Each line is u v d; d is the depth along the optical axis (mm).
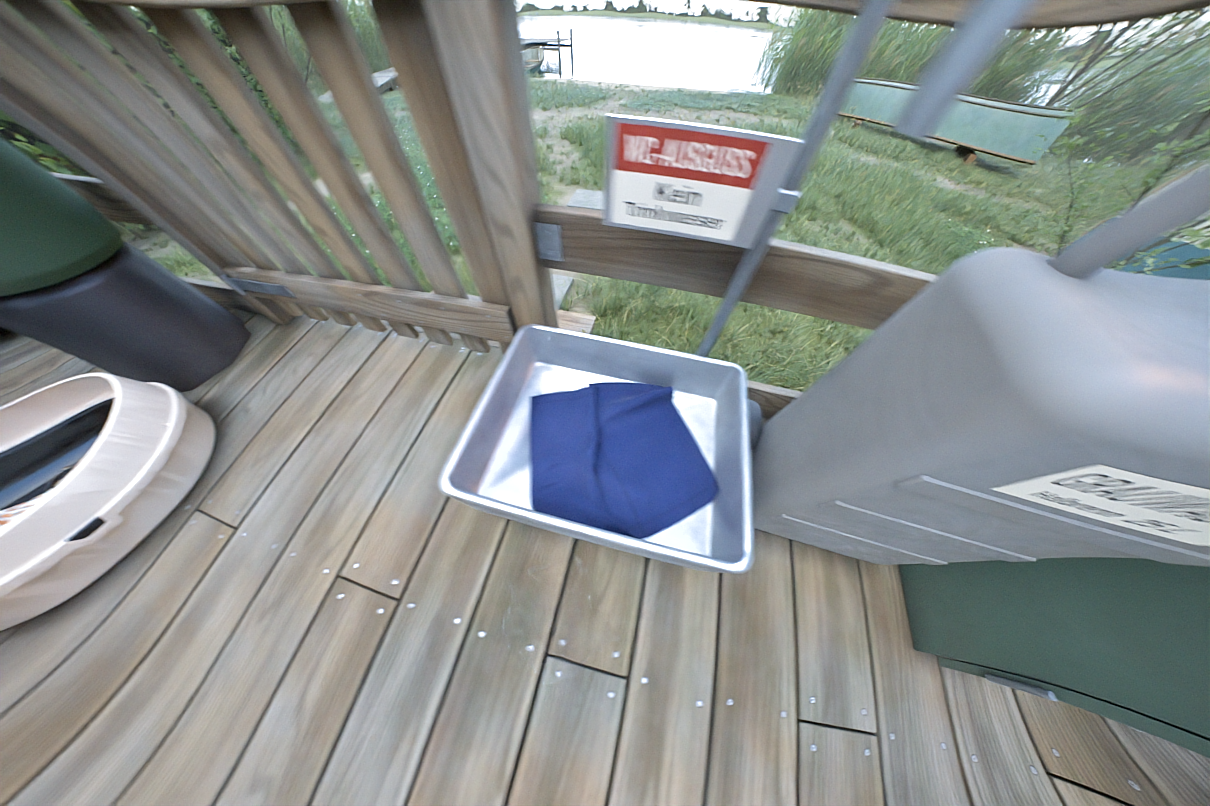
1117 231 137
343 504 536
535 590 470
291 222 475
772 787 338
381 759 350
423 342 765
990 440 162
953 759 342
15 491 480
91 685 367
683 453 460
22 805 314
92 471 398
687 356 444
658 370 488
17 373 699
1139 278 157
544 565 490
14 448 473
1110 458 134
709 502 415
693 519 408
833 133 4123
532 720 381
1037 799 320
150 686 370
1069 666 256
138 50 286
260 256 581
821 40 5508
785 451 387
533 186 356
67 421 508
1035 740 349
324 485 556
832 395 320
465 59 234
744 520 317
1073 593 266
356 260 525
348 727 366
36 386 675
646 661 421
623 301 1595
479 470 418
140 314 543
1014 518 210
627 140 246
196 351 649
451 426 632
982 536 258
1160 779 335
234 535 497
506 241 396
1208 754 204
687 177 260
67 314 468
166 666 384
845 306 369
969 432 171
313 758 344
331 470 572
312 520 518
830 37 5335
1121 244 137
